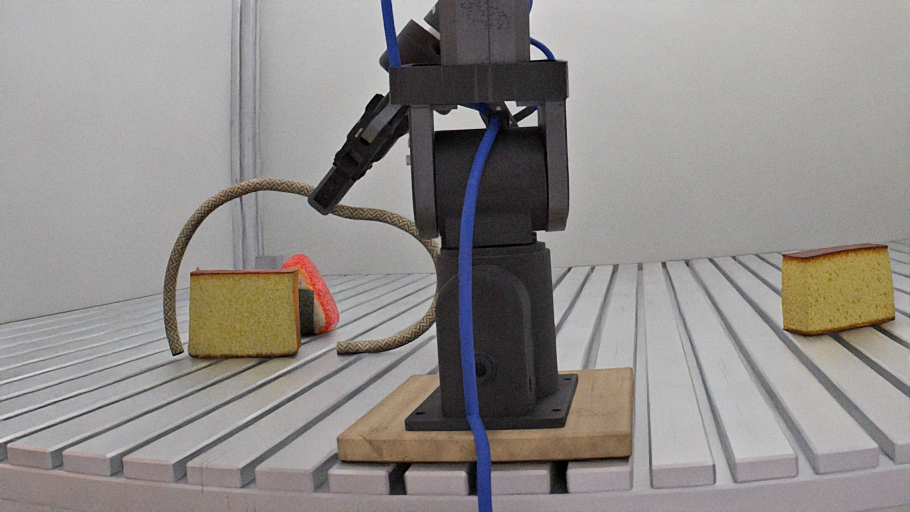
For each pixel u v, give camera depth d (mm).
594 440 374
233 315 646
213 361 627
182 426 442
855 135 1389
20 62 848
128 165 1057
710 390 495
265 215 1393
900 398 429
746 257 1317
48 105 894
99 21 1015
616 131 1403
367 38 1444
